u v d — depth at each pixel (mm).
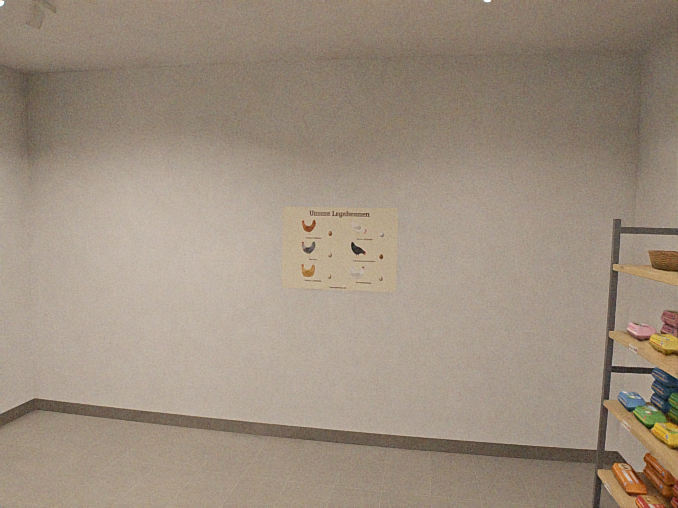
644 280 3010
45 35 2990
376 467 3251
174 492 2879
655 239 2880
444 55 3294
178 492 2881
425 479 3104
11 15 2670
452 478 3119
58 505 2684
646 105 3031
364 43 3108
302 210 3533
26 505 2664
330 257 3523
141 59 3479
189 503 2771
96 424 3789
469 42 3036
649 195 2974
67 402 3968
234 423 3732
